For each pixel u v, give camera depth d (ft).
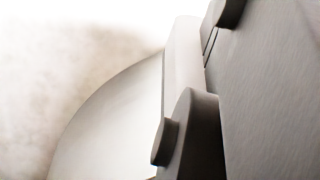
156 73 0.406
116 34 0.458
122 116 0.366
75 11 0.453
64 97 0.472
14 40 0.460
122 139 0.336
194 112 0.198
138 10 0.453
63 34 0.458
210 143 0.193
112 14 0.454
